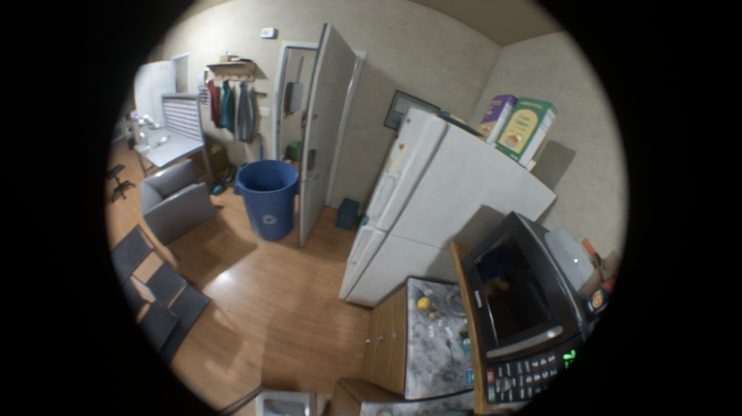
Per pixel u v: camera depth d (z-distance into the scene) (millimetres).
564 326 108
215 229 1444
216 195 1804
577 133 345
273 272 1384
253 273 1291
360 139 1780
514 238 330
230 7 759
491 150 418
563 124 425
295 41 1162
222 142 2004
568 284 162
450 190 526
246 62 1172
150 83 833
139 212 939
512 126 513
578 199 341
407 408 300
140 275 565
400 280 947
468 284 449
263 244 1577
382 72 1325
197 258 1107
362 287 1086
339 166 2025
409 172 512
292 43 1174
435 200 560
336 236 2020
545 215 504
